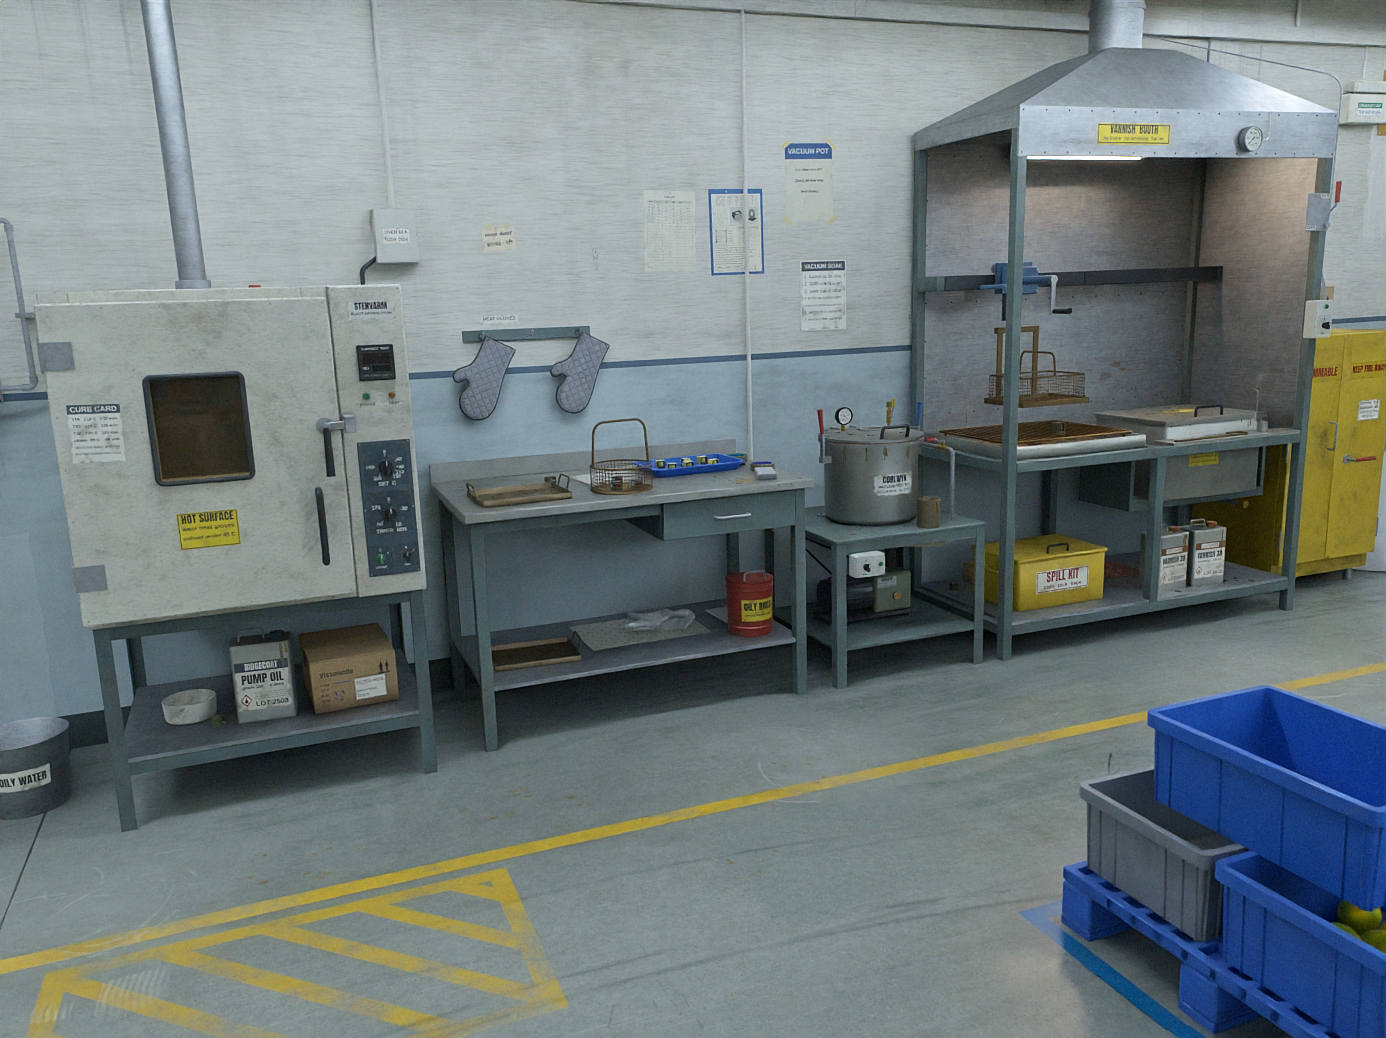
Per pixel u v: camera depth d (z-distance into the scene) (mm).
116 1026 2298
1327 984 1953
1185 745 2290
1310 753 2396
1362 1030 1903
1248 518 5090
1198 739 2237
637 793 3254
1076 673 4127
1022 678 4091
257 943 2568
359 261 3799
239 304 2924
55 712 3703
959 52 4513
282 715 3373
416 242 3786
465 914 2652
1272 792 2108
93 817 3234
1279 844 2106
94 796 3372
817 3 4207
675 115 4120
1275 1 5061
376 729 3358
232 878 2860
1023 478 5025
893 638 4117
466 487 3878
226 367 2940
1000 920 2557
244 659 3309
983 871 2769
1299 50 5164
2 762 3186
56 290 3487
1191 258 5076
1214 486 4663
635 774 3382
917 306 4564
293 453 3041
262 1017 2305
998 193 4643
